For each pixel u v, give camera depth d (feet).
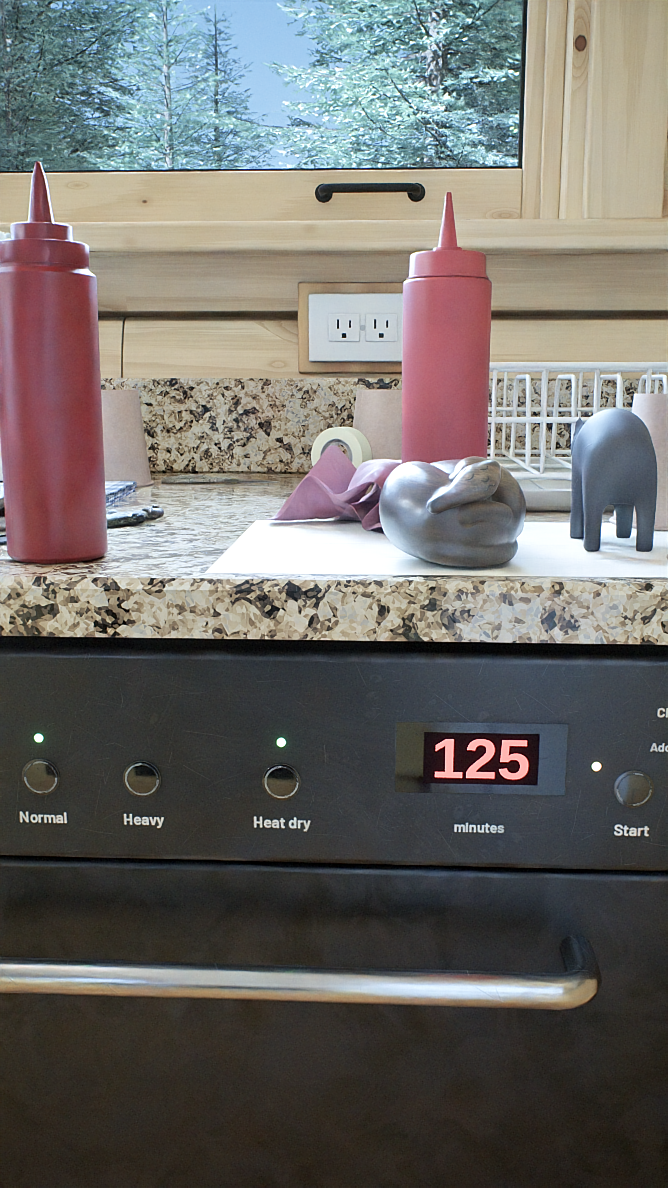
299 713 1.827
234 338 3.752
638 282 3.638
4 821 1.896
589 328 3.696
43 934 1.951
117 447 3.207
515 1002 1.748
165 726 1.844
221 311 3.766
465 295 2.016
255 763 1.849
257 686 1.821
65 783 1.875
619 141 3.450
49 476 1.851
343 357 3.680
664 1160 1.978
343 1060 1.971
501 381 3.615
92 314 1.861
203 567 1.864
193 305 3.755
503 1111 1.975
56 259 1.798
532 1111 1.972
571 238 3.467
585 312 3.714
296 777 1.846
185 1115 2.012
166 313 3.789
